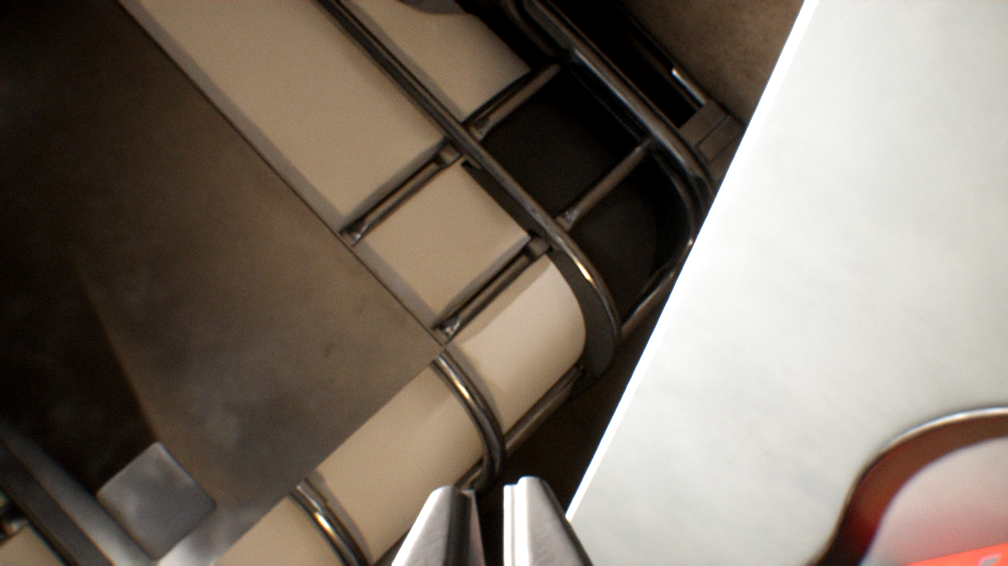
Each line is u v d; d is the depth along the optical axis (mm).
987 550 646
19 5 1425
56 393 1282
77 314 1320
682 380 738
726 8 1628
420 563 89
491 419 1463
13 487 1233
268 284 1404
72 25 1439
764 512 762
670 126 1672
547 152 1626
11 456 1245
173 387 1326
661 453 795
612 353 1607
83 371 1300
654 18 1718
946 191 537
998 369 576
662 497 824
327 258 1438
